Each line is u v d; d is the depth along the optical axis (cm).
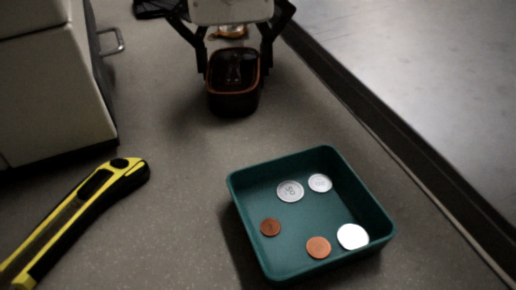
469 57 46.6
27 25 28.0
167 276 29.1
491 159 33.8
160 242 31.4
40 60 30.2
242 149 39.1
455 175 33.5
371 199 30.0
